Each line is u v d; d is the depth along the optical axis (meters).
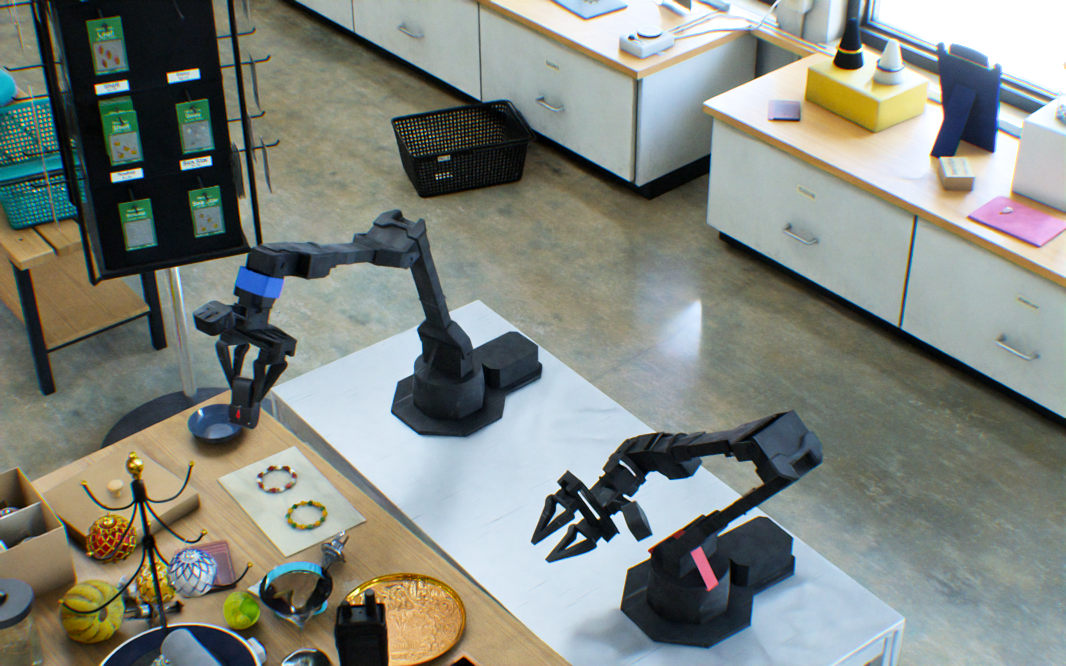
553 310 4.587
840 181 4.307
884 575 3.720
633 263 4.775
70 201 3.819
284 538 2.706
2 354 4.454
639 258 4.796
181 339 3.897
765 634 2.587
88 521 2.705
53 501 2.746
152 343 4.467
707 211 4.790
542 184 5.146
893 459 4.048
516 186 5.138
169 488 2.769
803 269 4.545
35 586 2.594
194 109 3.338
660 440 2.538
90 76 3.328
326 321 4.559
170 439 2.923
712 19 5.010
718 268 4.747
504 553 2.744
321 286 4.700
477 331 3.261
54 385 4.301
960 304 4.152
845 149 4.351
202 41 3.366
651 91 4.832
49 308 4.366
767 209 4.563
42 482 2.833
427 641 2.514
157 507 2.731
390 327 4.531
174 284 3.809
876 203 4.239
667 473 2.538
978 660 3.508
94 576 2.644
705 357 4.399
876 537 3.822
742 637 2.583
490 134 5.412
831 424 4.162
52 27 6.123
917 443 4.096
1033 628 3.582
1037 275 3.929
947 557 3.765
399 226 2.758
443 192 5.092
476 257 4.812
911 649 3.536
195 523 2.743
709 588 2.554
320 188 5.145
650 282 4.693
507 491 2.871
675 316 4.555
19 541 2.648
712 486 2.874
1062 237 3.988
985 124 4.274
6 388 4.330
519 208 5.031
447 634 2.525
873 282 4.357
